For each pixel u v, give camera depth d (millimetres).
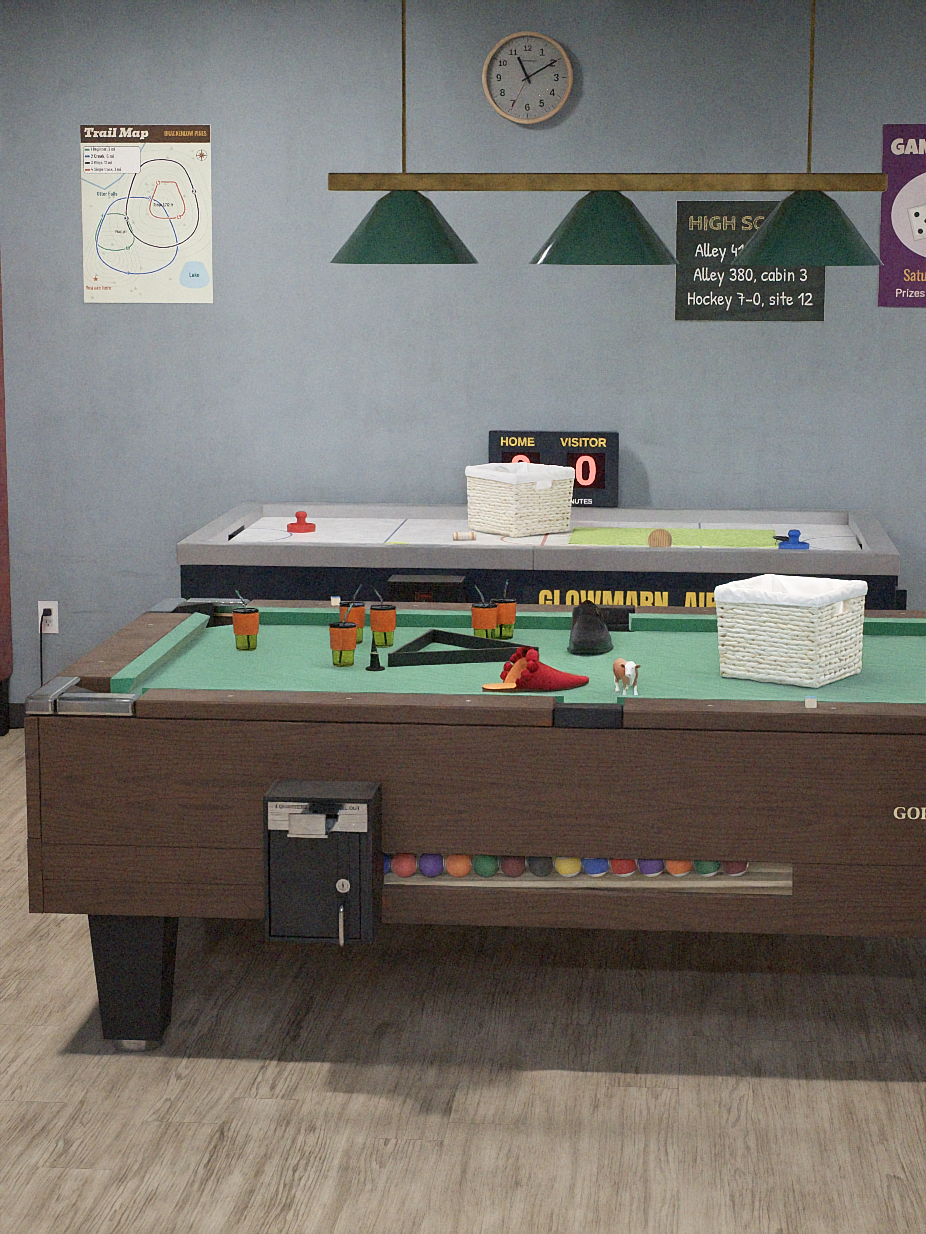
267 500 8198
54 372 8193
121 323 8145
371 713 4822
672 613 5966
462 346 8053
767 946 5873
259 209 8040
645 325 7987
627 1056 5092
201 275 8089
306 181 8011
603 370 8023
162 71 7995
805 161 7853
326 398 8123
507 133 7925
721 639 5307
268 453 8172
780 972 5668
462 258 5244
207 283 8092
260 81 7971
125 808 4901
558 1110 4779
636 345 8000
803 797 4770
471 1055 5095
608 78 7867
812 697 4803
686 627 5923
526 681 5128
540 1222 4242
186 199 8052
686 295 7954
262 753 4856
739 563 6933
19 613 8343
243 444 8175
